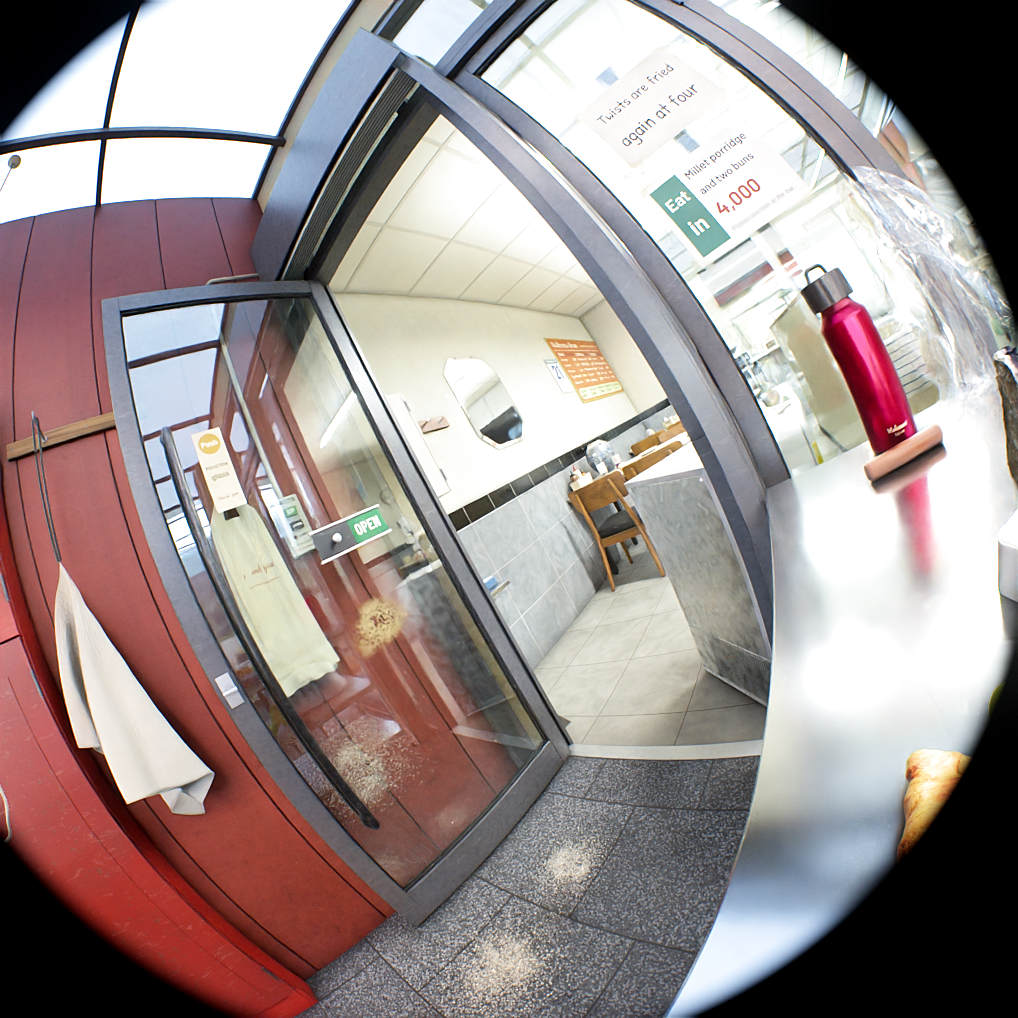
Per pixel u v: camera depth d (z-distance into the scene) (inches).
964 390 8.66
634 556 119.56
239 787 27.00
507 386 121.94
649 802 31.16
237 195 55.19
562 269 136.53
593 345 196.10
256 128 43.20
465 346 116.46
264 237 48.12
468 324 123.24
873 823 2.24
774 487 19.51
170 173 40.65
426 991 15.21
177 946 10.97
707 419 21.07
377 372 88.84
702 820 24.54
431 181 67.64
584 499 102.78
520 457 110.76
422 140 55.29
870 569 7.77
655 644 64.22
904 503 8.44
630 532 96.98
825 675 6.20
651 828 27.37
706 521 34.15
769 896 2.52
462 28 32.42
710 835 22.19
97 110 20.62
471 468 96.00
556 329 171.73
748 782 25.24
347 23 30.01
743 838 4.04
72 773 14.87
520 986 14.11
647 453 111.35
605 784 37.94
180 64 23.19
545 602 93.40
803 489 16.34
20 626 17.25
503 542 92.39
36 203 24.90
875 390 11.50
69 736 16.92
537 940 19.09
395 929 24.66
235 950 13.82
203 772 21.83
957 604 3.86
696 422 26.07
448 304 121.00
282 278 49.36
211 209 50.54
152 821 19.69
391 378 90.96
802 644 7.79
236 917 18.41
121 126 26.08
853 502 11.50
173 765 20.00
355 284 91.24
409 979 16.99
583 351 181.04
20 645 16.24
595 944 16.40
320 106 31.86
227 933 15.24
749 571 25.80
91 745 17.31
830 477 15.00
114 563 28.28
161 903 13.14
